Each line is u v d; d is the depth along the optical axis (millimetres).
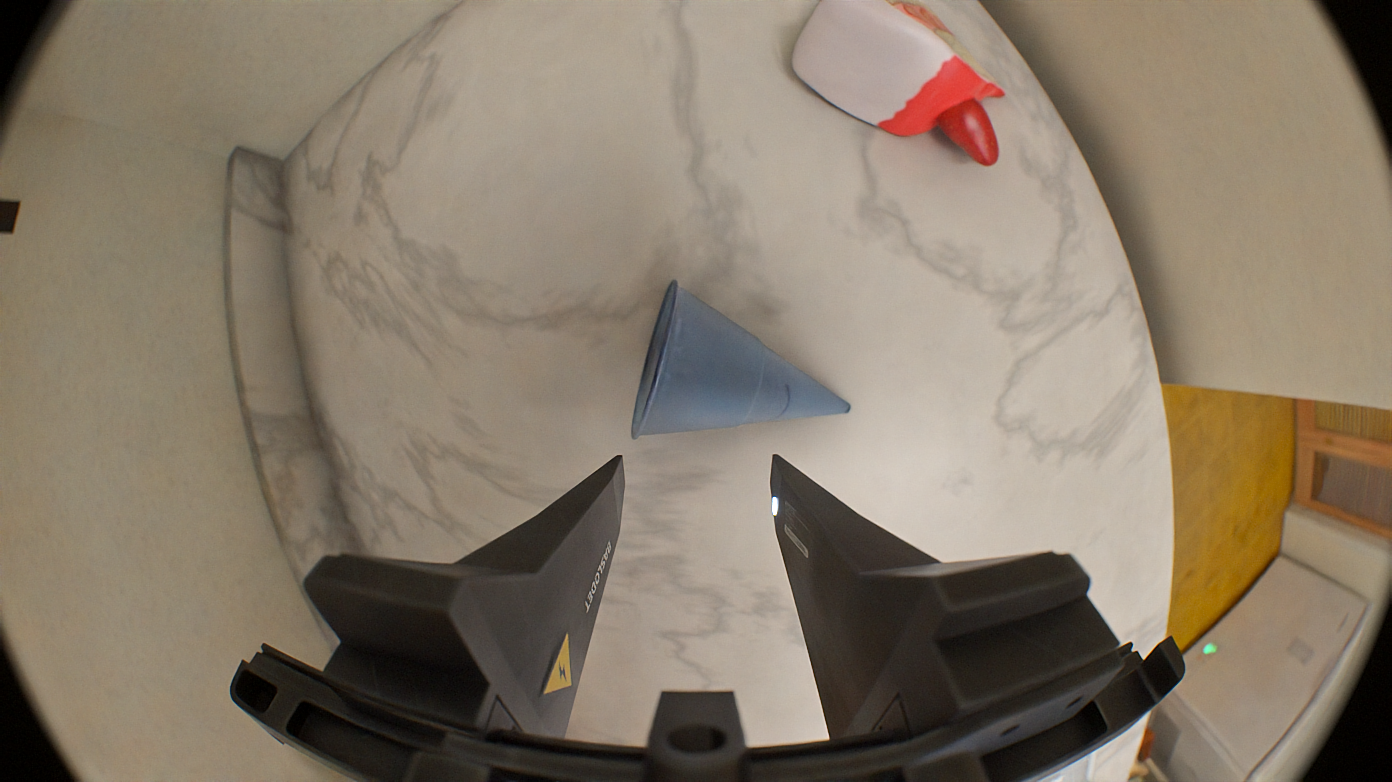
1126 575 173
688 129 216
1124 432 175
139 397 141
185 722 81
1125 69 116
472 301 244
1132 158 146
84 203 86
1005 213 186
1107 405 177
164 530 135
